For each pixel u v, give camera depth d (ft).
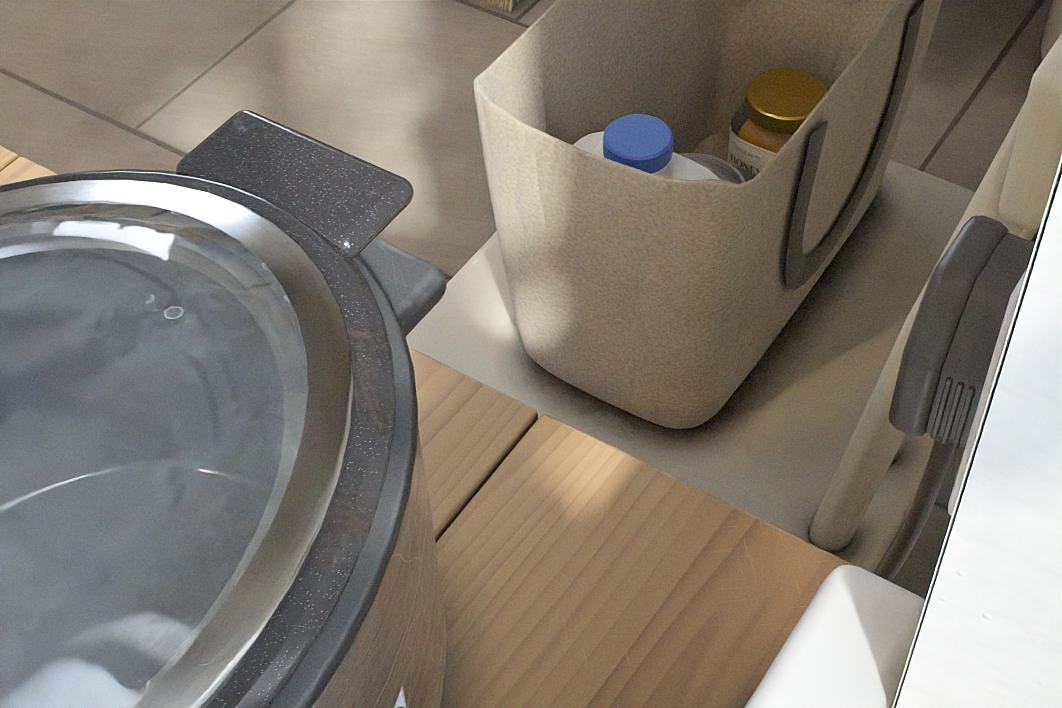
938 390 1.271
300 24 6.988
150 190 1.685
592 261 3.119
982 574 1.130
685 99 3.935
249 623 1.316
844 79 3.022
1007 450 1.025
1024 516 1.060
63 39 6.975
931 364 1.248
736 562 2.085
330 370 1.502
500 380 3.600
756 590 2.054
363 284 1.612
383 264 1.832
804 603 2.038
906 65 3.356
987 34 6.802
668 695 1.954
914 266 3.808
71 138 6.509
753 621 2.022
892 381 2.743
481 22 6.960
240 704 1.282
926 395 1.275
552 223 3.100
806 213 3.160
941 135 6.361
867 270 3.804
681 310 3.088
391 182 1.705
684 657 1.990
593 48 3.417
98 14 7.094
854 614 1.385
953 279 1.222
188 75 6.770
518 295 3.388
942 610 1.188
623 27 3.504
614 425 3.501
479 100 2.986
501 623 2.032
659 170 3.064
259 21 7.019
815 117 2.962
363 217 1.670
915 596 1.401
